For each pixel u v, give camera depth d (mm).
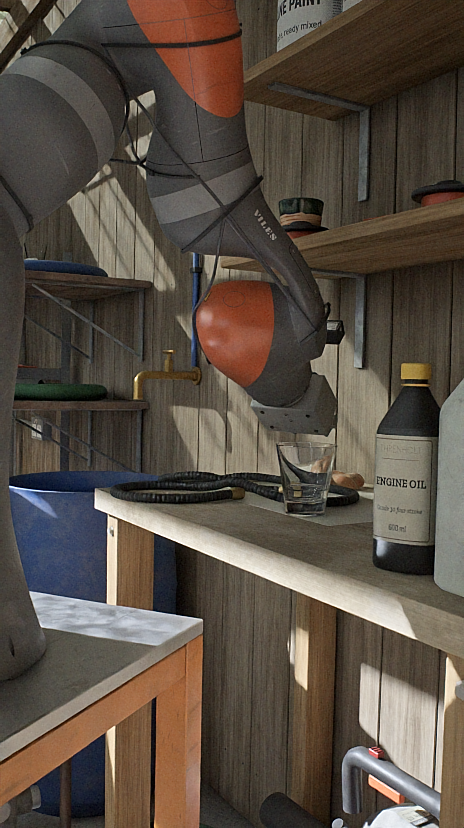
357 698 1526
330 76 1347
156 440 2307
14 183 767
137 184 2425
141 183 2399
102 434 2670
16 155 752
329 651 1566
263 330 979
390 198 1445
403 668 1415
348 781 1230
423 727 1371
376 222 1090
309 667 1542
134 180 2441
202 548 1024
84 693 654
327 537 966
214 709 2012
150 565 1356
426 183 1365
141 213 2398
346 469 1556
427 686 1363
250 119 1861
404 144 1411
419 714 1380
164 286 2261
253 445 1851
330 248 1221
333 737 1590
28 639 706
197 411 2087
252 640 1856
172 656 801
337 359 1581
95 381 2725
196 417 2092
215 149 902
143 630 817
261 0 1818
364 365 1509
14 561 721
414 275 1392
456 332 1307
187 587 2138
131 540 1336
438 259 1301
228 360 1000
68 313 2846
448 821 680
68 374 2856
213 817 1906
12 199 776
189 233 944
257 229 950
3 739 562
